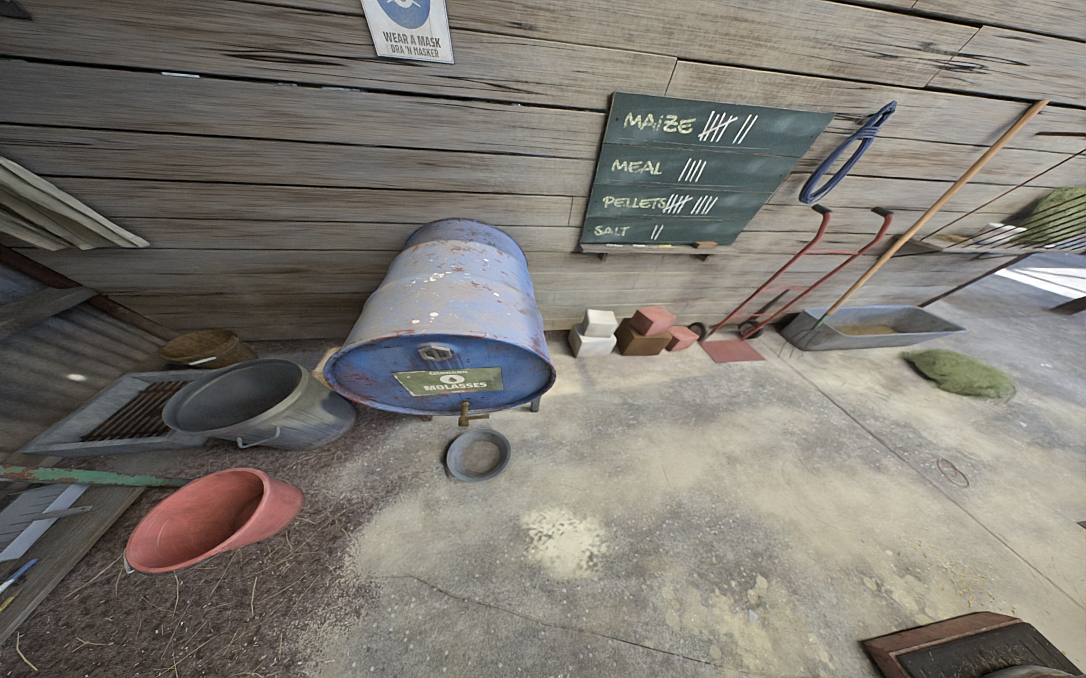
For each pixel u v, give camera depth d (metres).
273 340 1.703
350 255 1.201
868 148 1.050
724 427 1.416
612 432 1.350
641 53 0.751
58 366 1.187
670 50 0.752
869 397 1.649
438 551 0.942
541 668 0.756
